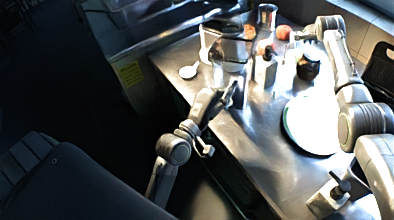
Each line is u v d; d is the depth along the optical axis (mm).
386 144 286
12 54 3495
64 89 2443
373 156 285
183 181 1555
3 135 2110
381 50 670
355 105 367
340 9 965
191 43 1163
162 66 1070
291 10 1271
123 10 1334
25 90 2596
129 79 1252
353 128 343
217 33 869
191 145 581
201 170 1592
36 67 2929
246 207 1187
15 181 186
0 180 179
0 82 2905
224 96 603
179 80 988
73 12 4127
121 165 1700
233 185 1196
